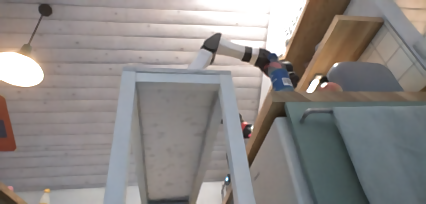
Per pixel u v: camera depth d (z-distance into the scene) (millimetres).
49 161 2806
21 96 2528
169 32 2512
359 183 694
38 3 2277
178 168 1255
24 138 2679
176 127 988
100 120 2725
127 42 2490
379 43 1223
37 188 2899
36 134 2683
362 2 1342
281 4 2313
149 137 1022
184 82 754
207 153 1093
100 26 2408
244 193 584
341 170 711
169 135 1025
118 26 2429
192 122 973
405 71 1089
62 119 2665
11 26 2306
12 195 1316
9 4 2246
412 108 795
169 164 1214
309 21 1507
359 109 769
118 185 555
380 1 1265
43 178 2866
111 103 2678
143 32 2479
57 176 2883
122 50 2510
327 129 786
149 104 869
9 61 1917
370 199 614
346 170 712
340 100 863
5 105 2535
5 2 2238
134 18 2425
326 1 1417
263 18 2591
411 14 2795
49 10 2282
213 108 880
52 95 2566
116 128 633
